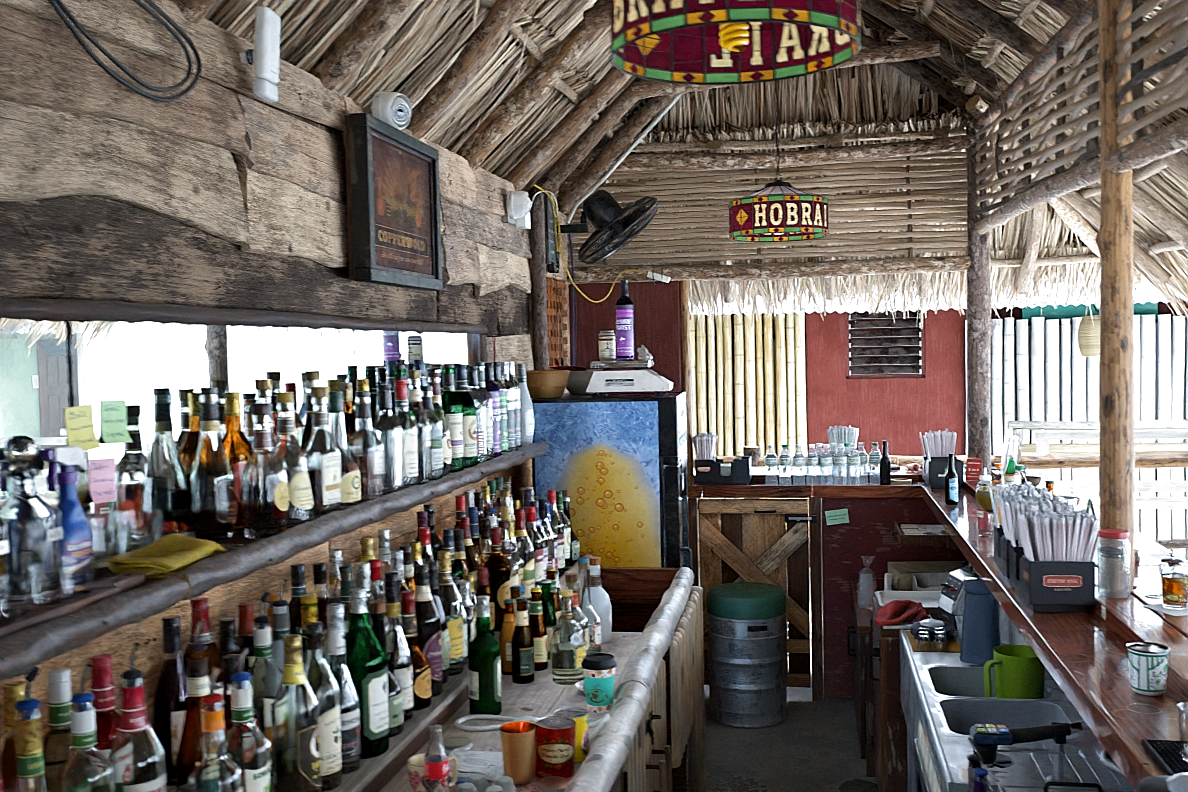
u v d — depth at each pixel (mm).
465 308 4333
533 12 4032
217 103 2509
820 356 9369
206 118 2448
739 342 9443
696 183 5902
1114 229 3080
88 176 2036
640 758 3079
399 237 3373
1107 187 3090
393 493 2822
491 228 4648
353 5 3077
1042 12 4145
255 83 2536
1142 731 2117
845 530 5858
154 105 2252
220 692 2225
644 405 4534
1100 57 3098
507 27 3711
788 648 5941
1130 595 3055
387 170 3284
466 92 4145
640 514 4557
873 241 5762
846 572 5868
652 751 3311
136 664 2146
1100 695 2335
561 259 5890
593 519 4584
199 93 2433
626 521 4566
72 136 2001
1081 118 3501
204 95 2456
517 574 3564
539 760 2425
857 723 5244
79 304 1940
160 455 2186
